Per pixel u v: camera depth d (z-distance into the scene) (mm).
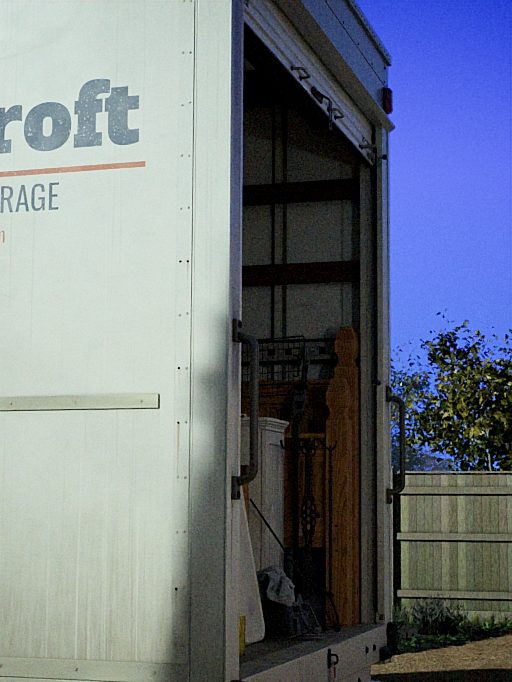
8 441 3899
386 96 5874
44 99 3994
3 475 3891
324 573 5770
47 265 3927
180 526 3712
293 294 5955
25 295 3937
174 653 3675
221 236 3774
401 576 16731
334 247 5925
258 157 6079
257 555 5307
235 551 3743
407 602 16679
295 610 4978
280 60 4471
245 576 4782
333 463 5538
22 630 3817
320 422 5744
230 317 3747
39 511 3844
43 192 3959
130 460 3781
